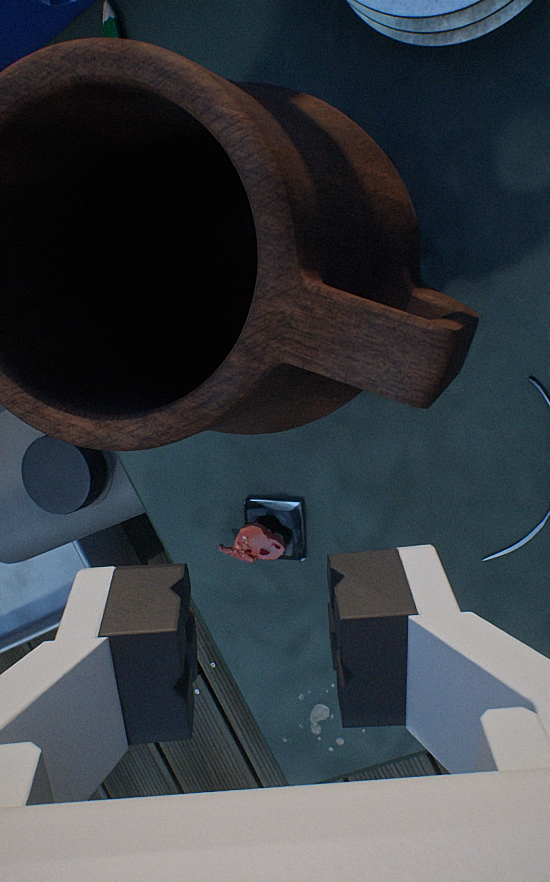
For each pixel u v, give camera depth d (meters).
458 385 0.357
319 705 0.410
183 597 0.105
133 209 0.317
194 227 0.358
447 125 0.338
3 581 1.244
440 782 0.063
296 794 0.062
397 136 0.346
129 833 0.059
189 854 0.057
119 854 0.057
